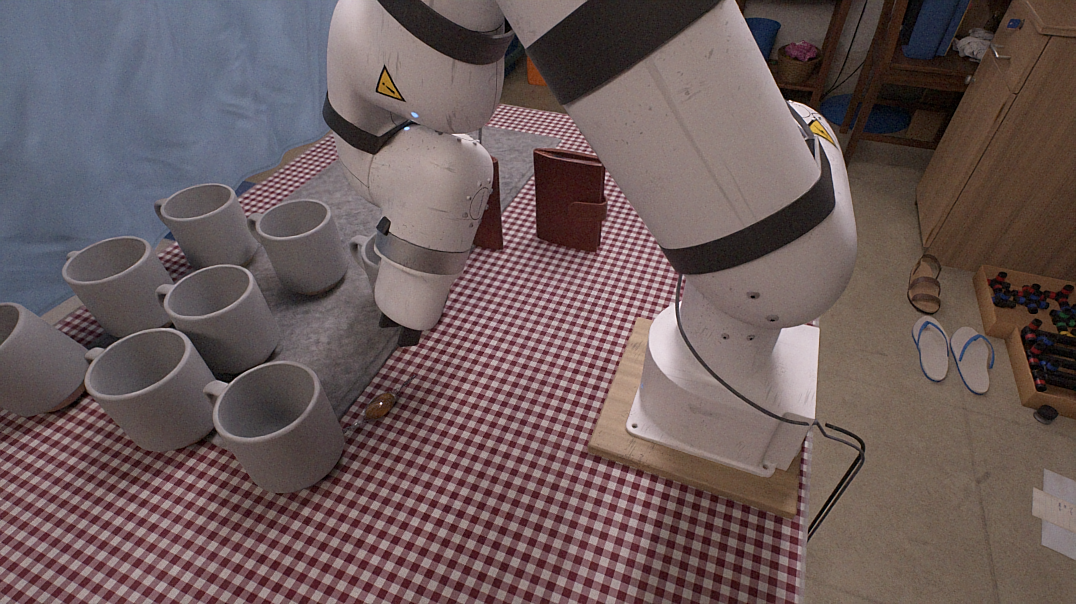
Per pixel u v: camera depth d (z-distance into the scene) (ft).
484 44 1.104
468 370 1.897
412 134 1.390
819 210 0.788
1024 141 5.134
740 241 0.812
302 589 1.389
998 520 4.060
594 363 1.909
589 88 0.733
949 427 4.643
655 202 0.829
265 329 1.829
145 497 1.578
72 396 1.777
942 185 6.036
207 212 2.278
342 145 1.390
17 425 1.766
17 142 1.879
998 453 4.458
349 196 2.691
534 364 1.911
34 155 1.929
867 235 6.594
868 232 6.637
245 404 1.523
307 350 1.959
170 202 2.140
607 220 2.528
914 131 8.280
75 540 1.491
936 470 4.360
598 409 1.769
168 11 2.293
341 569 1.422
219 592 1.387
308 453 1.444
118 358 1.596
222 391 1.445
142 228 2.357
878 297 5.811
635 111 0.734
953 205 5.740
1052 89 4.814
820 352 5.273
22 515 1.545
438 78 1.144
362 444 1.691
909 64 6.556
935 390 4.923
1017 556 3.871
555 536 1.474
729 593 1.363
